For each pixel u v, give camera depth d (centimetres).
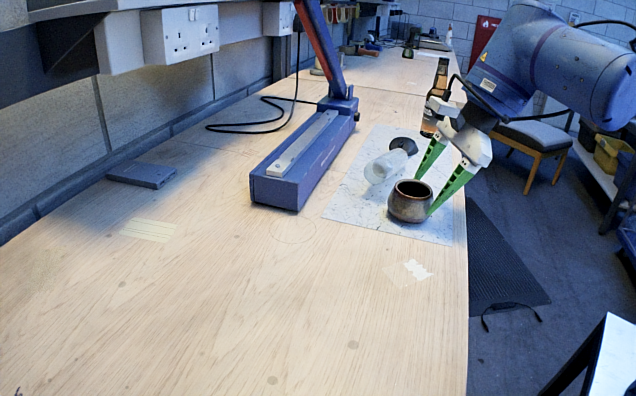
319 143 68.9
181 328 37.3
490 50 44.6
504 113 45.5
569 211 230.3
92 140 68.5
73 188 66.0
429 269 48.1
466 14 392.5
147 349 34.3
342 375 33.6
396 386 32.6
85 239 49.0
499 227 210.1
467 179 49.9
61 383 28.7
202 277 44.6
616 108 31.2
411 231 55.5
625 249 168.9
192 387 31.1
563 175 283.6
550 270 175.0
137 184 63.5
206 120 95.9
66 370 30.1
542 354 128.2
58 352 31.8
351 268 47.8
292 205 57.6
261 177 56.7
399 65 187.0
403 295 43.7
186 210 57.7
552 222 216.9
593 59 31.6
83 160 67.2
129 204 58.2
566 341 132.9
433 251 51.5
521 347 132.3
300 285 44.6
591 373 50.1
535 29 38.8
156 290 41.9
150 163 68.7
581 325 140.1
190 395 30.3
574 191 258.2
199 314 39.3
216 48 58.8
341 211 59.6
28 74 44.6
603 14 328.6
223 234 52.8
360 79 148.5
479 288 163.5
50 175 59.6
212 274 45.3
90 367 31.1
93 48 55.8
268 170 56.2
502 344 134.3
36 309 36.2
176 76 90.5
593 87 31.8
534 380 117.6
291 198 57.0
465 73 430.2
